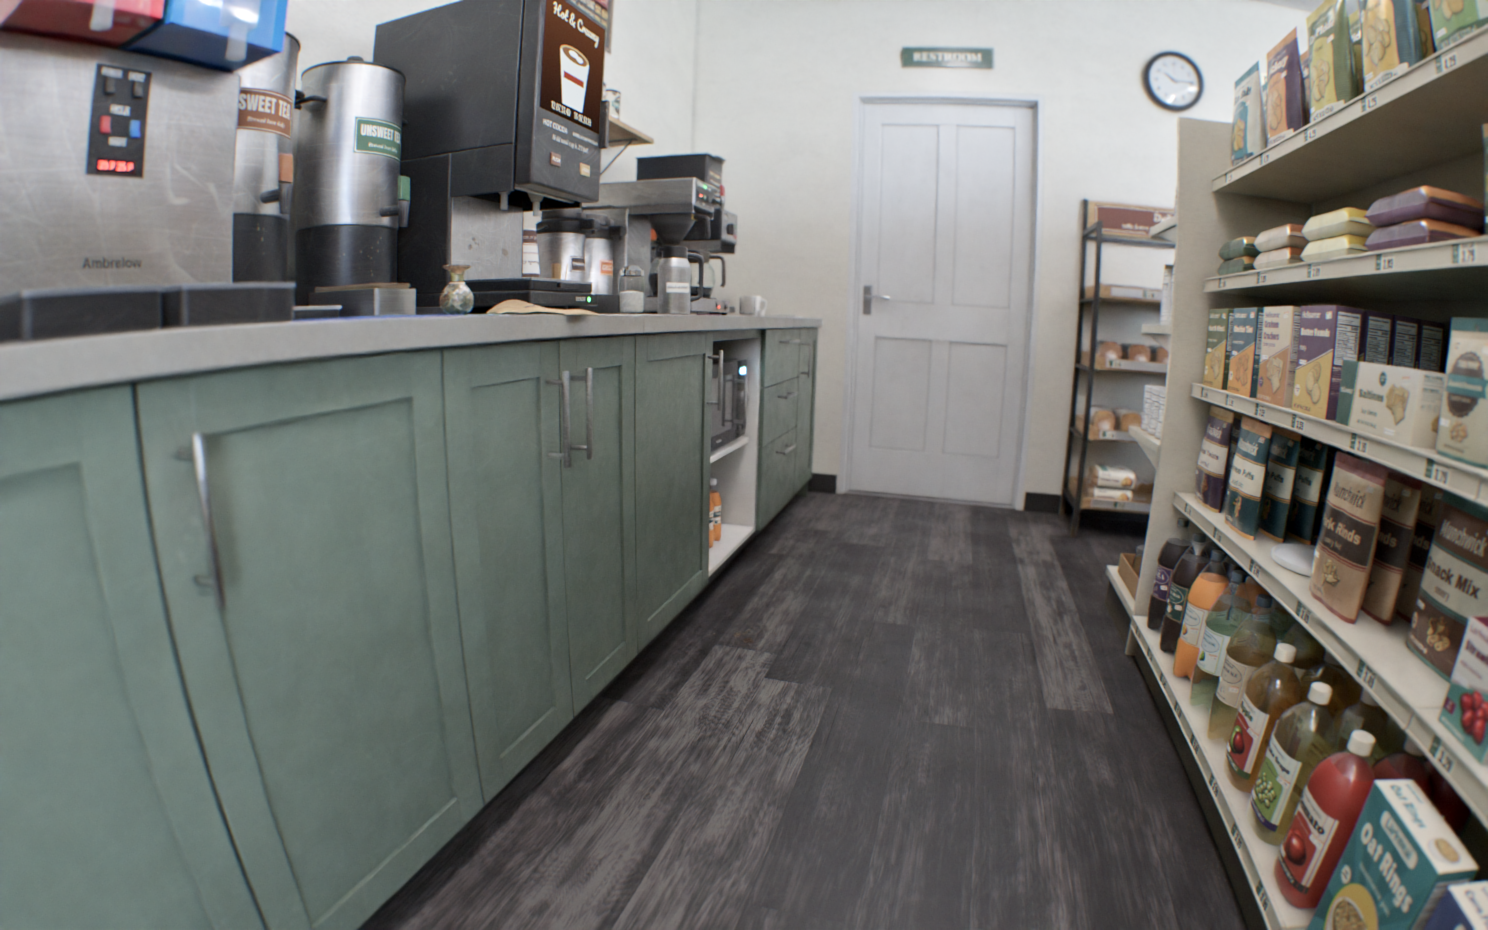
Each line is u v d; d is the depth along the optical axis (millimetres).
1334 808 732
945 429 3641
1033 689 1742
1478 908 399
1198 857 1071
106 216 653
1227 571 1547
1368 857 610
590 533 1439
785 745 1511
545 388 1215
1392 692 697
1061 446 3398
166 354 524
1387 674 730
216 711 608
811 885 1088
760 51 3429
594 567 1467
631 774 1384
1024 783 1352
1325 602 968
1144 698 1663
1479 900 408
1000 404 3536
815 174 3486
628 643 1640
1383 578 888
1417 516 885
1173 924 924
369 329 779
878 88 3308
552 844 1157
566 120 1454
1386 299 1155
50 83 528
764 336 2588
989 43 3105
